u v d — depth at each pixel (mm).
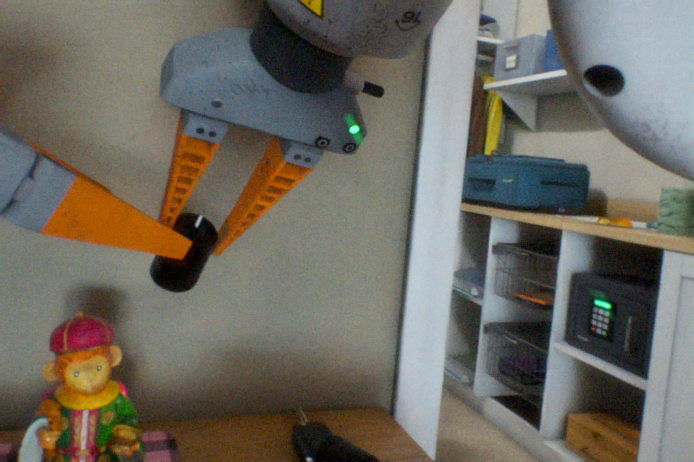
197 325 626
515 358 2473
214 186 619
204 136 325
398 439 610
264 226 641
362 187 676
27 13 546
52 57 556
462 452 2186
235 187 626
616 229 1800
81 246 580
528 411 2634
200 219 403
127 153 587
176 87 295
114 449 441
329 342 680
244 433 594
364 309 691
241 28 307
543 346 2578
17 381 572
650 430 1646
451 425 2414
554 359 2077
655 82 109
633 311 1787
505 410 2395
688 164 118
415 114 690
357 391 698
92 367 445
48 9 551
